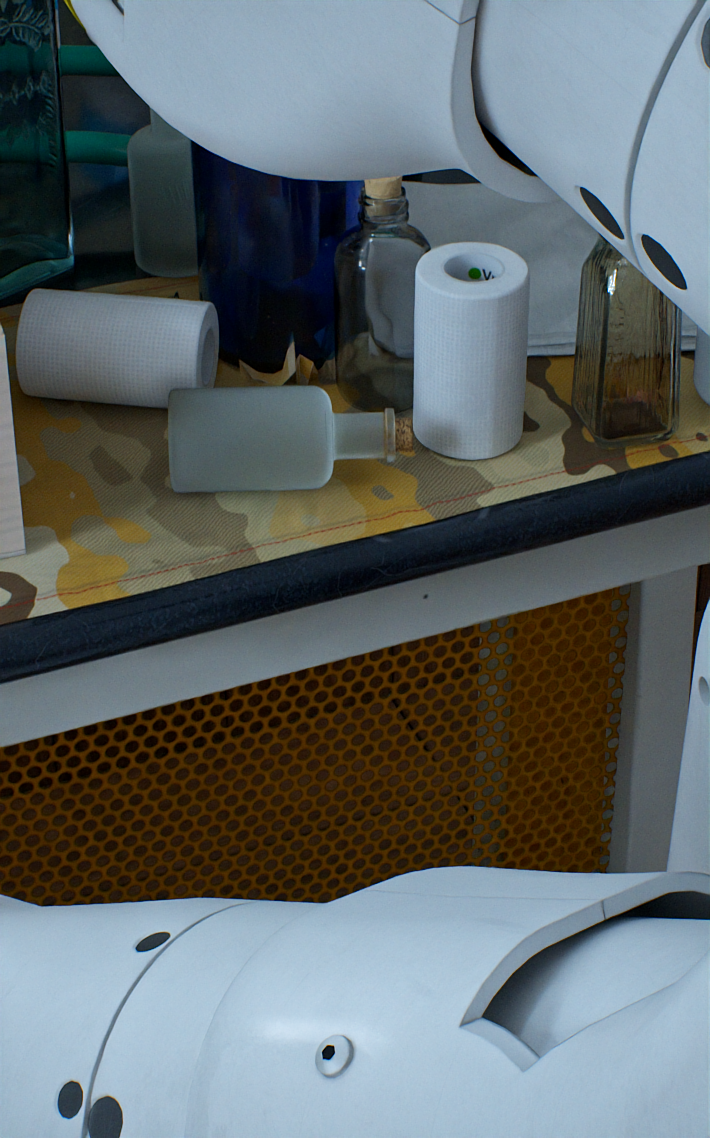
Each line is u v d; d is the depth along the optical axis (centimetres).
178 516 95.4
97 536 94.4
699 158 26.0
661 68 26.0
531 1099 28.5
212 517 95.3
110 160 113.6
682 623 150.9
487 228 112.9
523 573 99.3
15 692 92.7
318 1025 33.3
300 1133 32.7
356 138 31.4
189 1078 35.5
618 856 161.2
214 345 101.5
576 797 167.8
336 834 200.5
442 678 215.9
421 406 98.0
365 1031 32.7
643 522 100.3
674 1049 25.4
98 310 99.4
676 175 26.4
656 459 98.3
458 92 28.8
